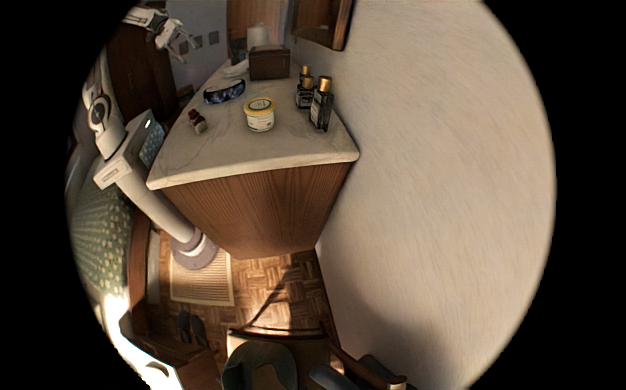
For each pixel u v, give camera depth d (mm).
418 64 143
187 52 1430
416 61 144
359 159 364
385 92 231
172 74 1568
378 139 282
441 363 77
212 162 263
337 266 599
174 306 613
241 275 879
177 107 2030
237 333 391
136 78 884
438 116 143
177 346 317
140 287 425
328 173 375
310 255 1022
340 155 314
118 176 247
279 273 928
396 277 254
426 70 135
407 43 143
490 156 81
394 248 264
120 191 451
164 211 557
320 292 885
